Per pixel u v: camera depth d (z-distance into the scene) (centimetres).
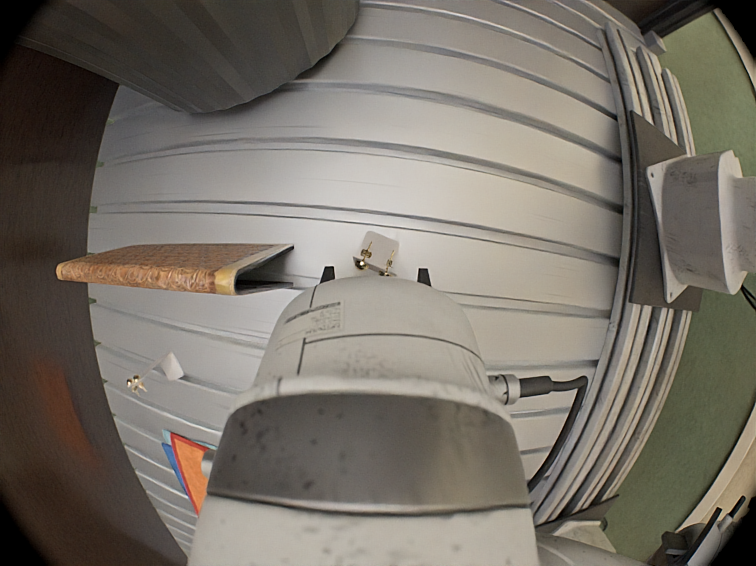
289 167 18.6
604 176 18.8
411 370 6.2
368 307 7.9
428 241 19.5
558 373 21.2
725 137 18.2
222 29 8.1
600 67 17.1
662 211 14.9
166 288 10.6
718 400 21.0
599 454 21.7
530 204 19.2
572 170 18.8
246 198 18.8
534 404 21.5
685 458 24.2
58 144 11.2
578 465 19.6
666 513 20.6
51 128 9.5
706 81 17.0
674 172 13.3
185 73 10.1
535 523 21.3
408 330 7.3
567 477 20.1
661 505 23.7
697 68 17.8
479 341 20.5
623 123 17.1
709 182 9.0
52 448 9.9
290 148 19.5
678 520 15.5
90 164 16.8
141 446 22.1
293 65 14.6
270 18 9.2
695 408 27.3
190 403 21.1
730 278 9.0
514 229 19.4
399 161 18.7
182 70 9.7
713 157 8.6
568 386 8.1
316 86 18.5
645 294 16.6
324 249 19.5
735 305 21.4
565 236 19.5
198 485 22.0
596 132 18.3
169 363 20.5
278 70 14.2
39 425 9.1
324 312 7.9
